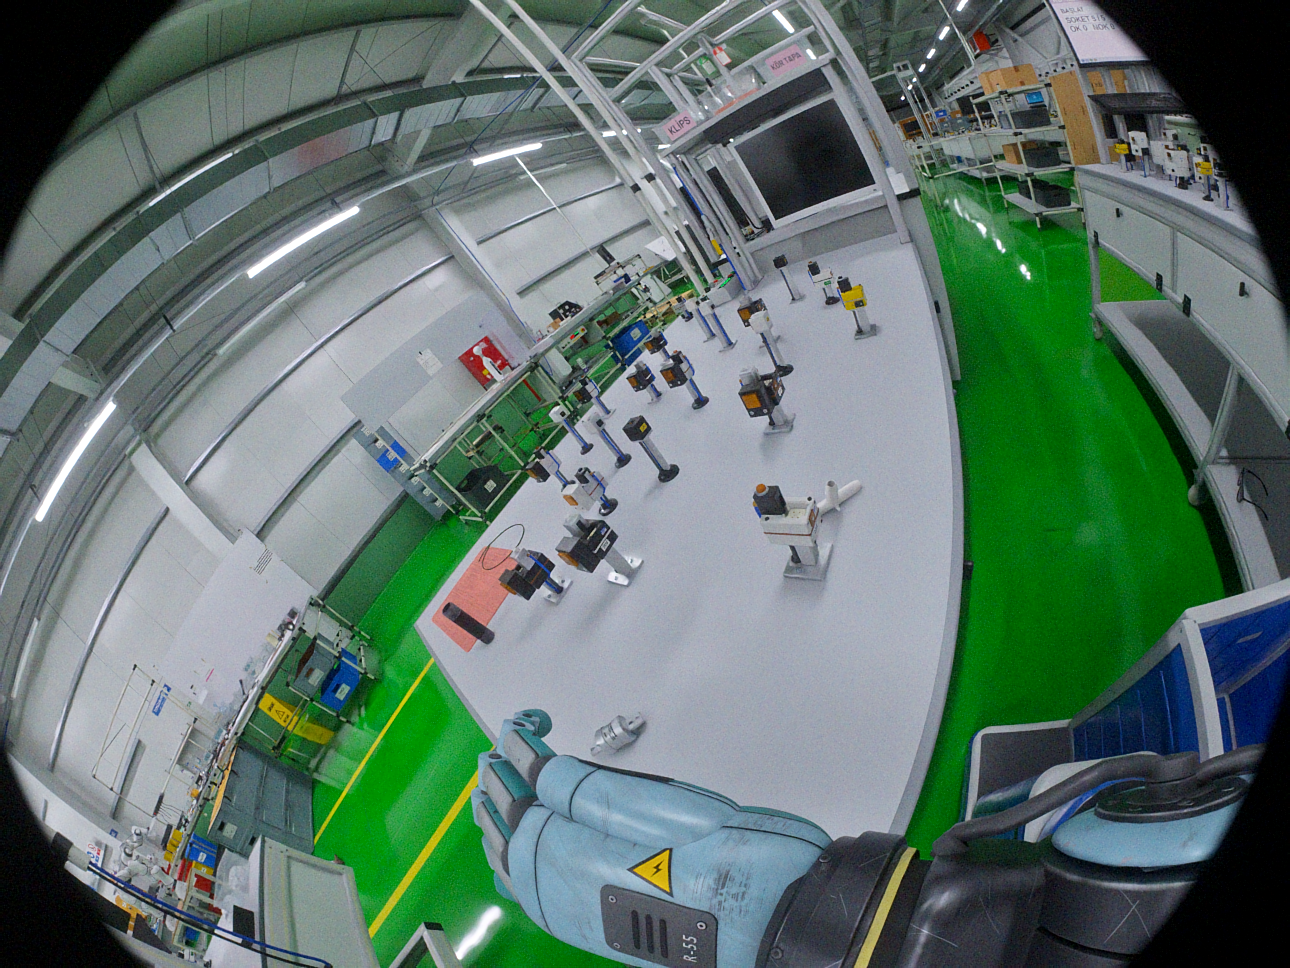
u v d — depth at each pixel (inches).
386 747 77.29
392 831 53.23
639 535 22.24
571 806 4.04
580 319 165.11
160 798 46.75
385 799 61.99
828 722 9.40
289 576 116.42
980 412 48.10
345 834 57.74
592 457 35.48
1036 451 36.70
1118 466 24.95
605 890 3.11
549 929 3.28
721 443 24.21
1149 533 18.21
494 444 241.60
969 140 106.47
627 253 329.92
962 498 11.29
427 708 80.47
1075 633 21.46
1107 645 17.76
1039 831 6.05
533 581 20.64
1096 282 28.97
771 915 2.31
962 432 48.55
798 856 2.75
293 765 102.42
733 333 38.85
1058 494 31.07
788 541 12.79
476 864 40.93
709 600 15.82
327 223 98.22
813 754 8.94
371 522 190.09
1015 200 74.46
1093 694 16.52
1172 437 18.14
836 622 11.64
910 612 10.10
